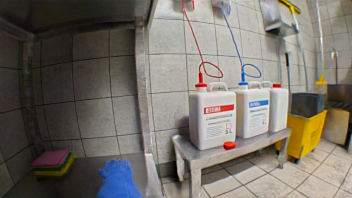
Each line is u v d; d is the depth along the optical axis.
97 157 0.591
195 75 0.760
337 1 0.719
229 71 0.823
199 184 0.504
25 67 0.414
